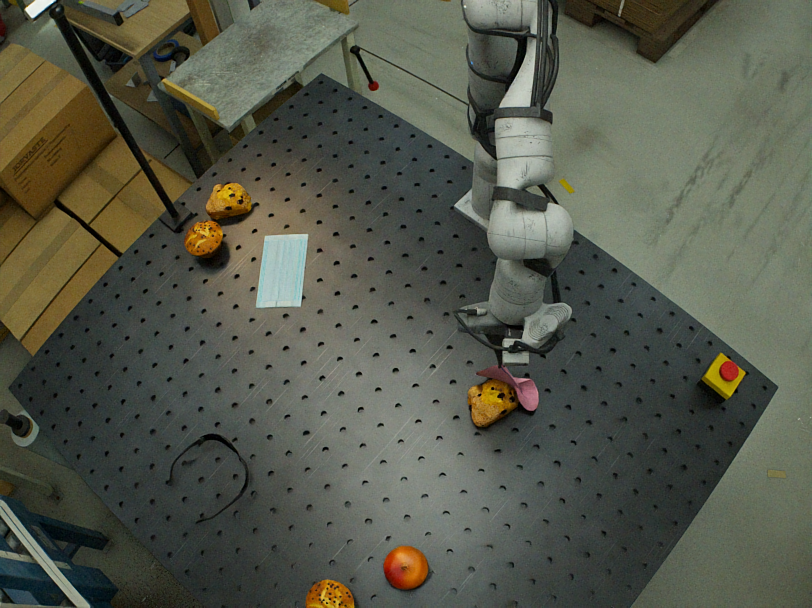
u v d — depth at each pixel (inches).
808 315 90.47
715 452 52.73
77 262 72.77
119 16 64.15
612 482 52.04
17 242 73.67
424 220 57.65
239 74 66.18
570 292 56.06
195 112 73.47
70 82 67.21
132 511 50.89
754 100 101.14
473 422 53.12
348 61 73.30
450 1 105.53
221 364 54.11
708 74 102.28
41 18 107.97
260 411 53.14
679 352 54.87
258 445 52.44
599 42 103.33
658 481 52.09
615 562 50.47
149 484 51.48
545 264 34.30
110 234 73.68
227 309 55.37
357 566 50.20
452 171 59.04
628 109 99.23
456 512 51.34
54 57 103.99
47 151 68.47
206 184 58.69
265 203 58.07
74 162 73.90
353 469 52.07
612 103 99.47
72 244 73.43
